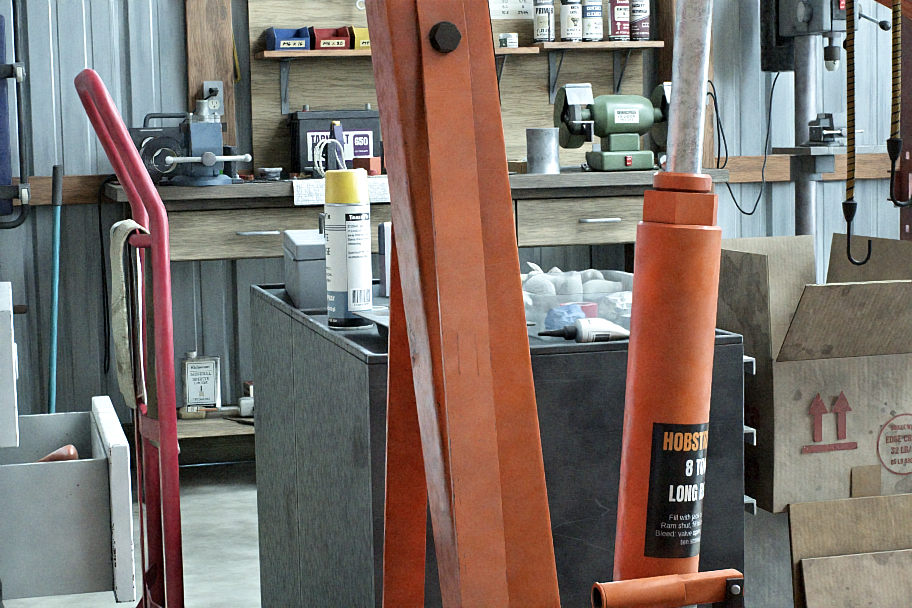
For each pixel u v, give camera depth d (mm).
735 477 2380
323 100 5568
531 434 1524
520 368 1516
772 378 2532
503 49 5490
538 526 1534
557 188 5205
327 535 2601
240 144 5572
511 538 1528
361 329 2614
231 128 5522
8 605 3976
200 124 4803
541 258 5850
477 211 1457
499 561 1432
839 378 2561
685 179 1556
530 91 5731
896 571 2569
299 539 2866
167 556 2523
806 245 3001
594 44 5561
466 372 1440
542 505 1533
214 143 4804
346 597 2473
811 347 2525
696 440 1570
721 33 5932
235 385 5657
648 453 1567
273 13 5505
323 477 2611
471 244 1452
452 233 1449
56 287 4800
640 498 1572
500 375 1512
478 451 1436
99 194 5374
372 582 2282
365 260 2612
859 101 6079
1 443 2030
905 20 5738
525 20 5705
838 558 2552
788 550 2634
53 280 4796
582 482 2327
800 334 2499
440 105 1457
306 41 5348
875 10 6065
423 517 1674
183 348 5587
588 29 5649
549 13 5572
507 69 5706
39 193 5396
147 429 2580
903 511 2590
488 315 1504
